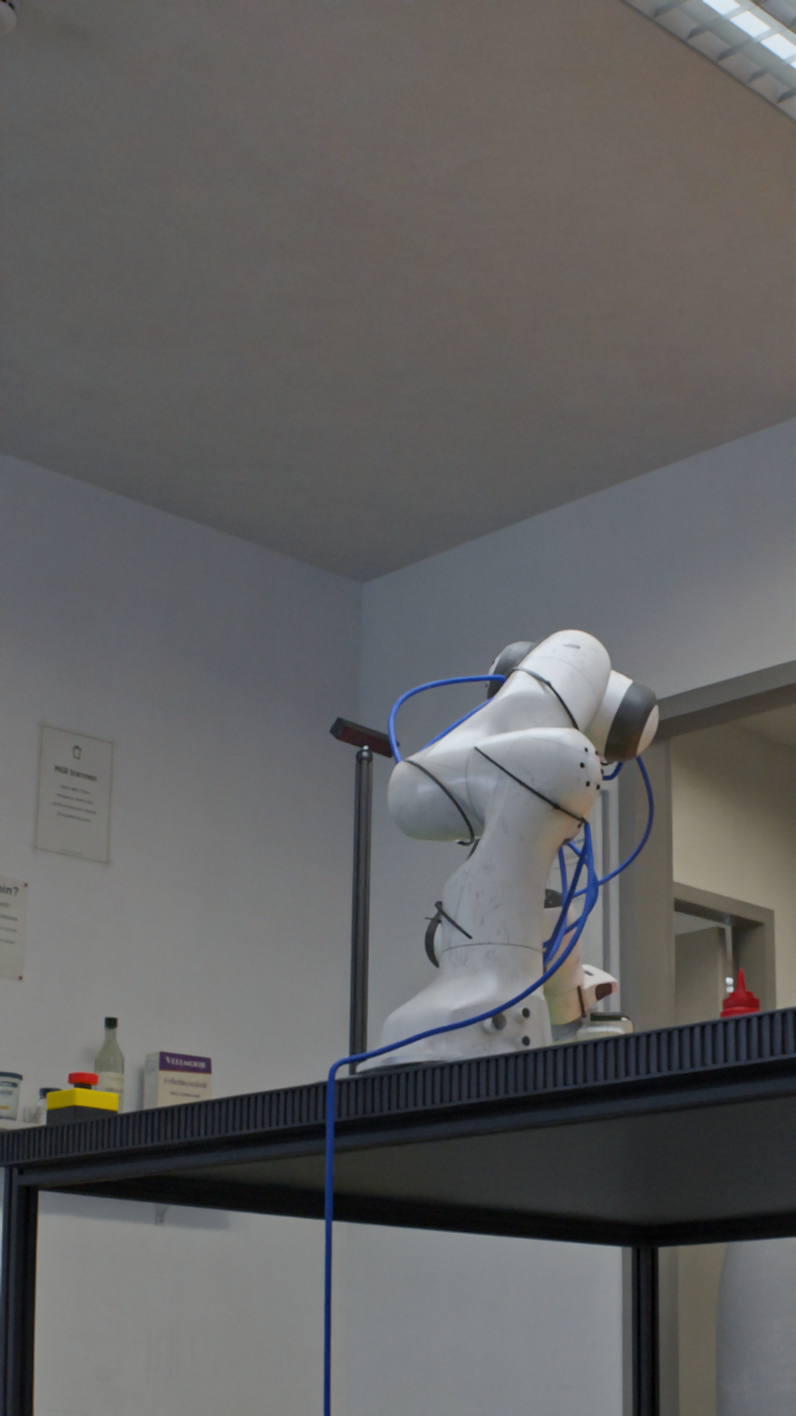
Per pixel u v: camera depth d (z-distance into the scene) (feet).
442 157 11.081
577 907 14.857
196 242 11.900
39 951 14.285
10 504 14.618
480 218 11.722
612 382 13.760
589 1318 14.206
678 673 14.619
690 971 21.114
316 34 9.914
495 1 9.677
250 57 10.088
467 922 7.245
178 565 15.749
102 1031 14.590
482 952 7.199
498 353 13.355
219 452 14.737
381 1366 15.541
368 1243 15.856
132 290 12.427
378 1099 6.807
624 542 15.199
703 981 20.967
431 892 16.007
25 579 14.636
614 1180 9.126
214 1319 14.927
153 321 12.825
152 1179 8.993
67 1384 13.879
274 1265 15.431
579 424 14.378
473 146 10.977
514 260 12.197
